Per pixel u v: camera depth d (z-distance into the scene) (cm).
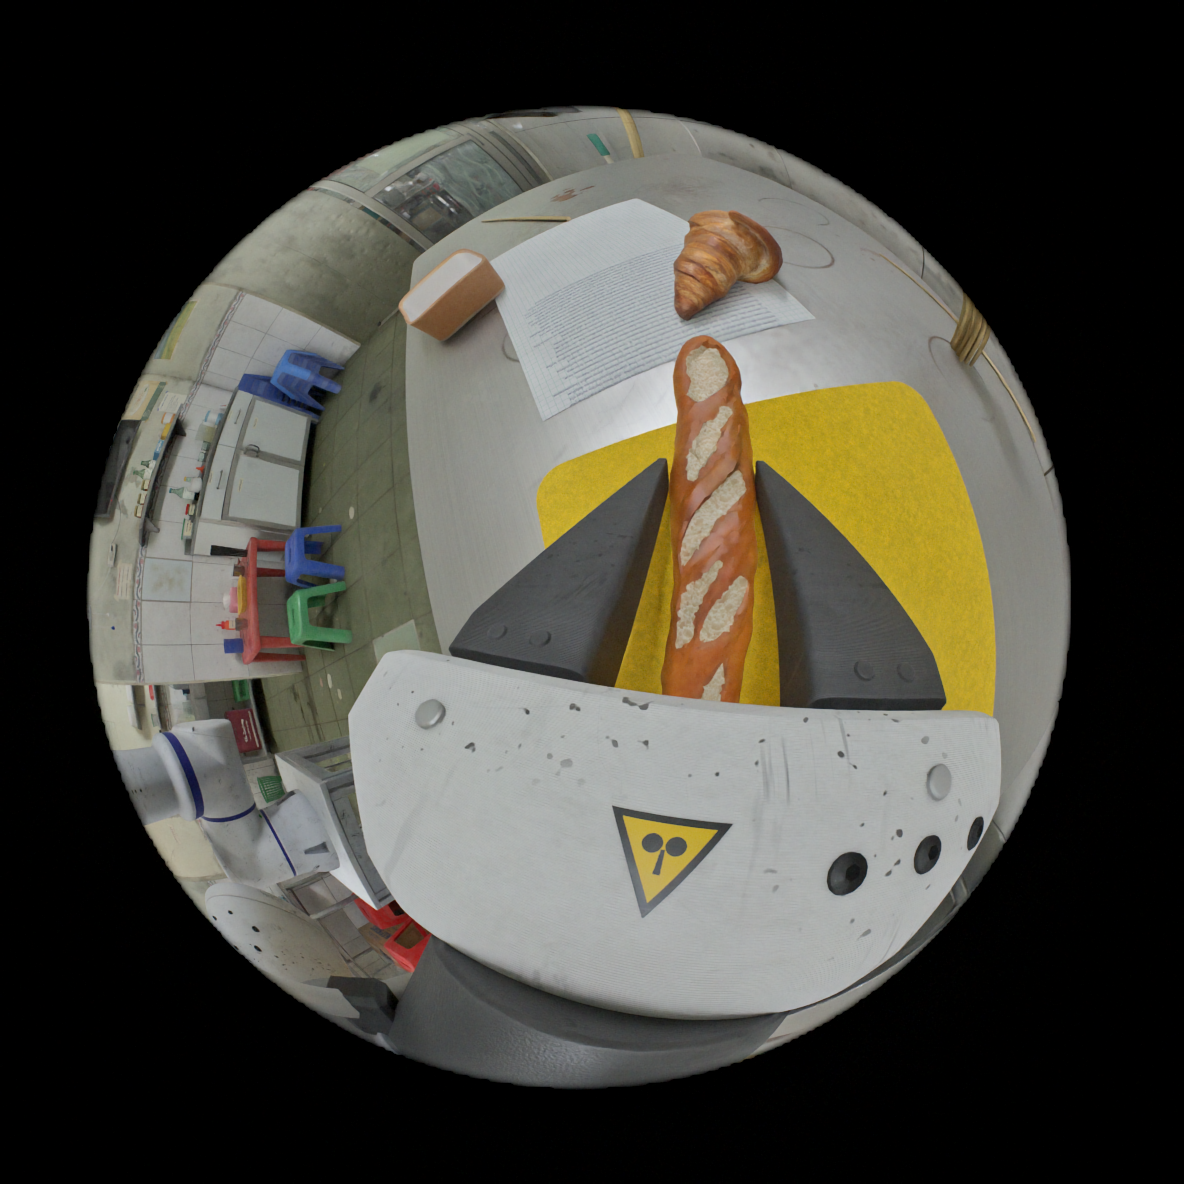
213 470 91.1
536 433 20.2
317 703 152.2
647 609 16.9
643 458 17.1
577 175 21.1
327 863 37.7
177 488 83.9
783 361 14.1
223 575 120.1
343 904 78.4
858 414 12.2
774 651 14.4
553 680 5.4
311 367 141.9
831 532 8.0
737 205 13.2
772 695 14.3
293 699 171.2
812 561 7.2
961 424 8.6
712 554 13.2
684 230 15.8
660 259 16.8
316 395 178.3
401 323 142.4
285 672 148.8
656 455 16.9
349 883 40.3
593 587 8.1
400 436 125.4
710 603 13.3
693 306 14.7
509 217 24.7
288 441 144.5
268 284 63.3
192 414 84.3
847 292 11.1
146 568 61.5
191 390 75.3
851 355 12.1
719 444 13.2
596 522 10.7
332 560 143.8
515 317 21.6
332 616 142.0
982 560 8.7
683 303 14.8
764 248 10.5
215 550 92.8
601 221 18.9
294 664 156.8
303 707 163.0
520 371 21.0
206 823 19.0
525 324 21.1
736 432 13.0
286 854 31.0
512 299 22.0
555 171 65.0
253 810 30.8
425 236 99.7
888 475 11.7
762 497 11.8
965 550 9.4
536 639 7.0
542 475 19.8
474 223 28.0
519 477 20.5
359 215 58.0
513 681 5.4
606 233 18.7
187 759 19.5
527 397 20.6
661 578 16.7
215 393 101.5
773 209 11.6
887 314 9.9
